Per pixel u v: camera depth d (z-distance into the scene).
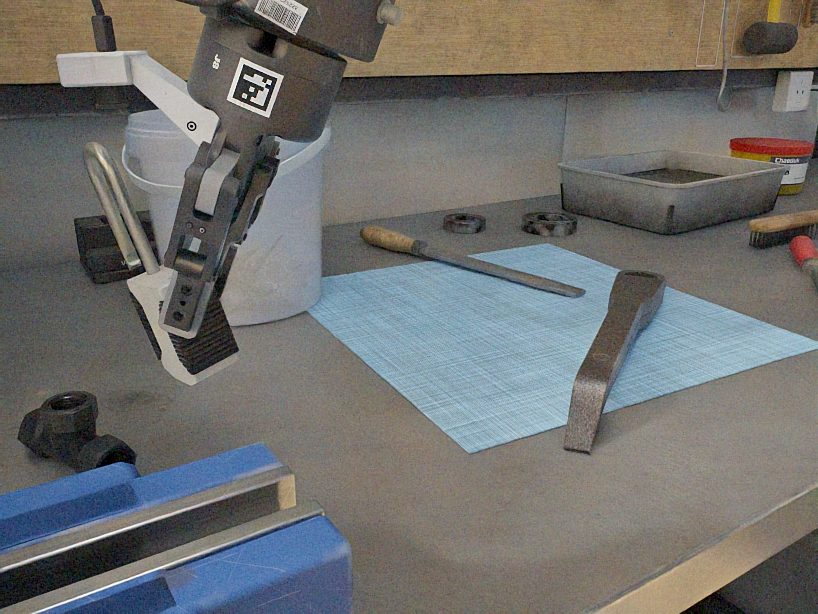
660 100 1.577
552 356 0.606
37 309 0.712
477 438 0.479
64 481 0.217
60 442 0.427
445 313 0.701
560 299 0.742
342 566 0.190
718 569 0.394
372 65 0.979
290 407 0.522
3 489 0.424
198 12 0.839
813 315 0.706
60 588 0.174
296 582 0.183
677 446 0.474
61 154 0.966
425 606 0.337
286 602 0.183
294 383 0.559
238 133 0.353
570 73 1.224
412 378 0.564
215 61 0.347
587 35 1.172
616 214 1.056
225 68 0.345
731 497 0.420
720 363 0.594
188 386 0.553
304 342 0.636
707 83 1.426
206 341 0.415
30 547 0.188
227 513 0.212
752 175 1.051
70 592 0.173
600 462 0.455
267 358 0.603
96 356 0.605
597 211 1.084
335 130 1.174
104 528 0.196
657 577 0.360
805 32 1.493
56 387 0.550
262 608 0.179
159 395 0.539
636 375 0.571
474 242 0.962
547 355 0.607
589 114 1.473
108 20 0.373
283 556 0.185
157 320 0.421
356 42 0.346
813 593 1.085
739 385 0.559
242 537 0.193
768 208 1.131
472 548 0.376
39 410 0.424
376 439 0.480
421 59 1.018
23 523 0.198
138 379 0.564
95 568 0.194
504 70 1.102
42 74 0.772
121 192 0.414
